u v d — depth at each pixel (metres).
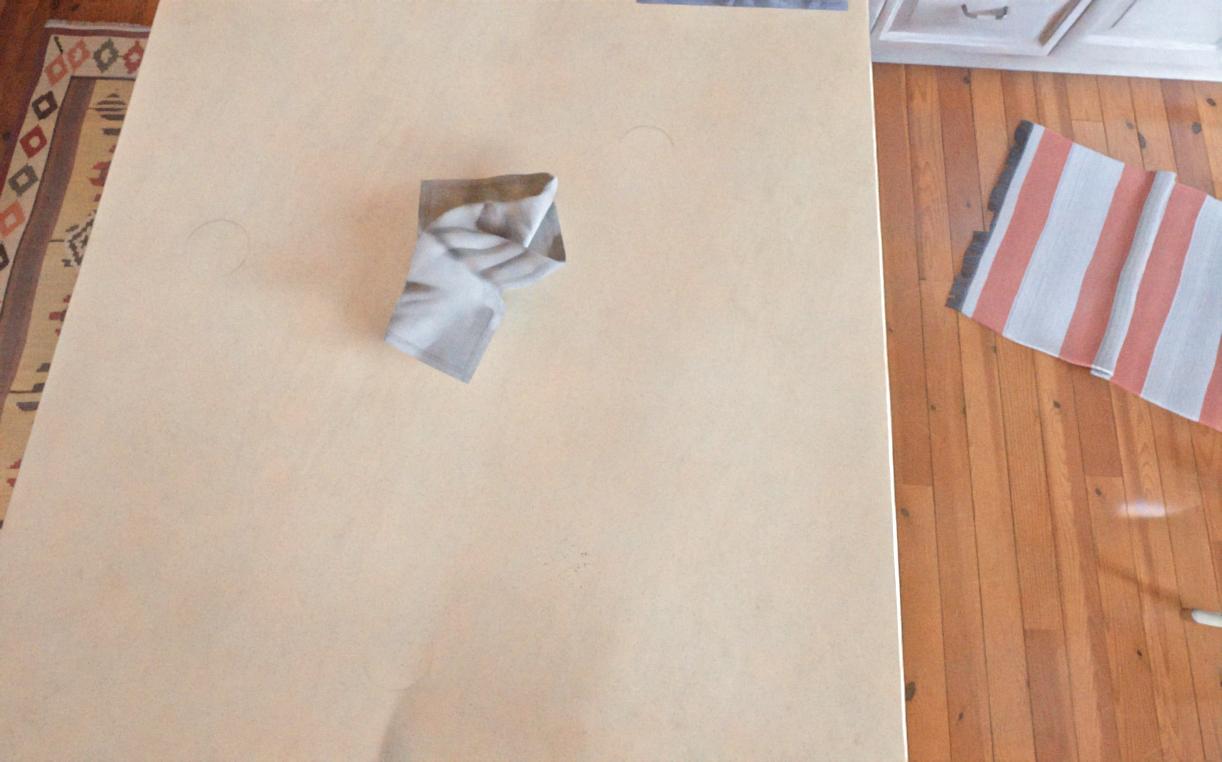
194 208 0.557
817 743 0.455
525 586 0.480
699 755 0.452
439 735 0.453
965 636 1.326
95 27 1.682
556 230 0.554
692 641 0.471
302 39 0.604
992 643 1.323
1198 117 1.662
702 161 0.576
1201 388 1.467
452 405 0.515
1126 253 1.539
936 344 1.491
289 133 0.578
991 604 1.343
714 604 0.478
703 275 0.547
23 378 1.437
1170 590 1.355
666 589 0.481
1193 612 1.311
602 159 0.575
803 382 0.524
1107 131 1.647
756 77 0.600
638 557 0.486
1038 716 1.289
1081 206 1.584
